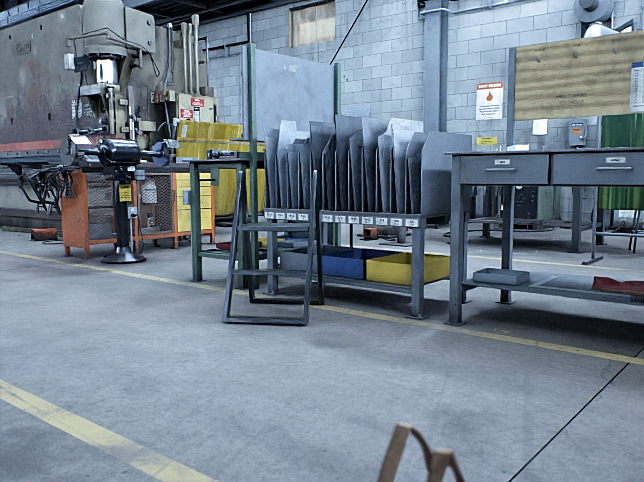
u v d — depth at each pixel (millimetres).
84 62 6925
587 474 1583
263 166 4251
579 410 2008
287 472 1602
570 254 5818
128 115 7277
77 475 1592
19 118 8704
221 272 4866
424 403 2077
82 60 6903
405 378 2330
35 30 8193
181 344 2813
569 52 3352
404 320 3245
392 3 10373
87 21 7060
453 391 2189
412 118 10331
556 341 2829
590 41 3279
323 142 3733
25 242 7114
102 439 1807
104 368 2471
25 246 6715
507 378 2324
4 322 3252
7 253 6117
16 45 8564
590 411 1999
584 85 3319
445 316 3333
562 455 1690
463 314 3378
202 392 2193
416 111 10271
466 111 9705
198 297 3884
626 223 7782
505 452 1710
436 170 3310
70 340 2891
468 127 9709
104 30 7048
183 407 2053
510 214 3593
